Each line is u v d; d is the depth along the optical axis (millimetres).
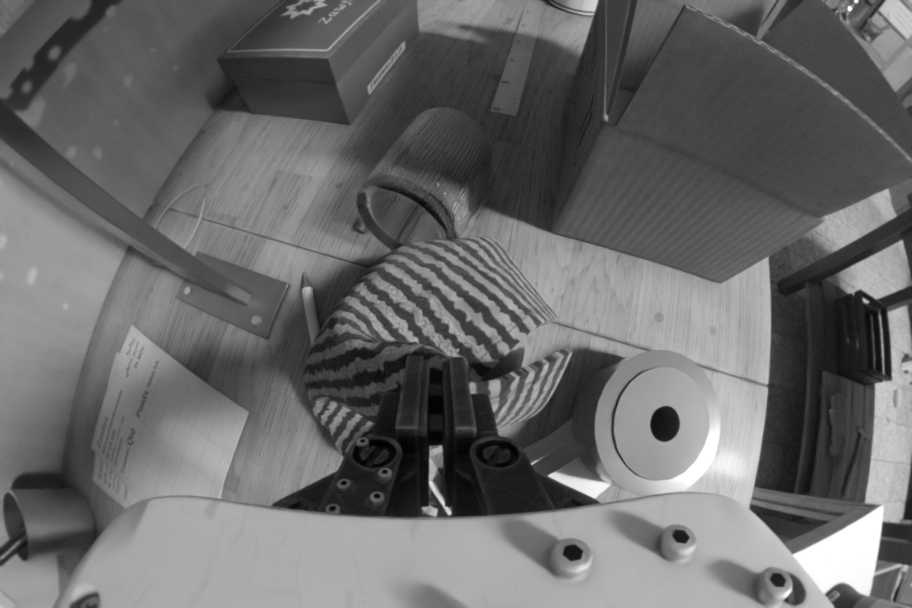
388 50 327
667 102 138
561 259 288
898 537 565
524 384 149
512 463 71
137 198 266
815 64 168
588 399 225
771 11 961
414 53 364
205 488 209
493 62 364
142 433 214
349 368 142
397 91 340
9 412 127
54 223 169
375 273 185
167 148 285
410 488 70
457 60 362
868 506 357
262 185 296
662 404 204
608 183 215
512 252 287
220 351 246
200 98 301
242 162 304
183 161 304
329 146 312
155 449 212
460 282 184
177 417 223
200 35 253
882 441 1107
